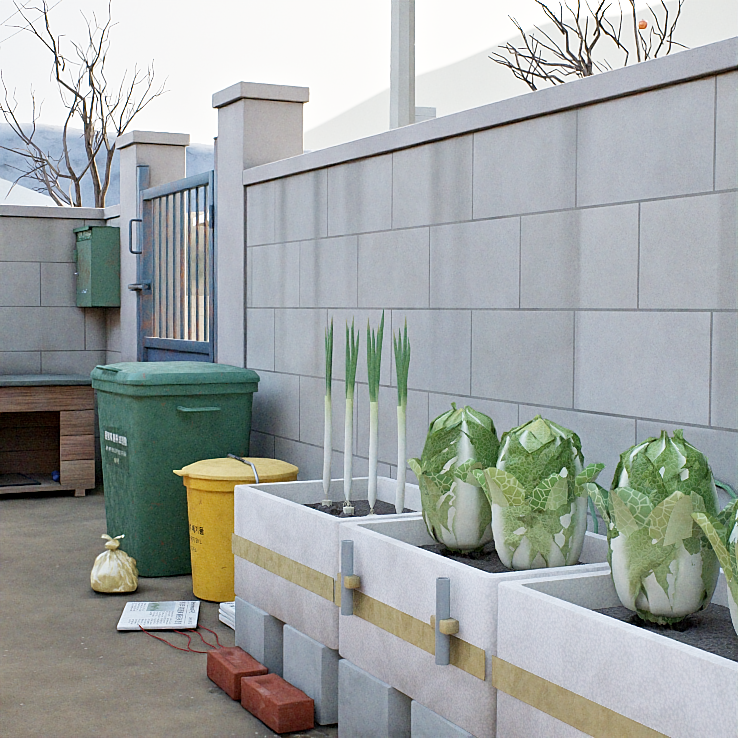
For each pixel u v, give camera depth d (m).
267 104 4.075
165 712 2.446
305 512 2.435
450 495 2.173
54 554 4.003
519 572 1.880
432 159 2.953
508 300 2.668
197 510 3.365
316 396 3.582
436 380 2.953
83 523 4.569
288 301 3.757
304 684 2.432
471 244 2.800
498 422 2.711
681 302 2.172
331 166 3.464
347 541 2.204
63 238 5.586
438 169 2.929
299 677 2.454
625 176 2.305
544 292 2.546
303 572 2.446
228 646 2.938
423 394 3.012
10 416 5.495
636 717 1.526
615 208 2.333
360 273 3.311
